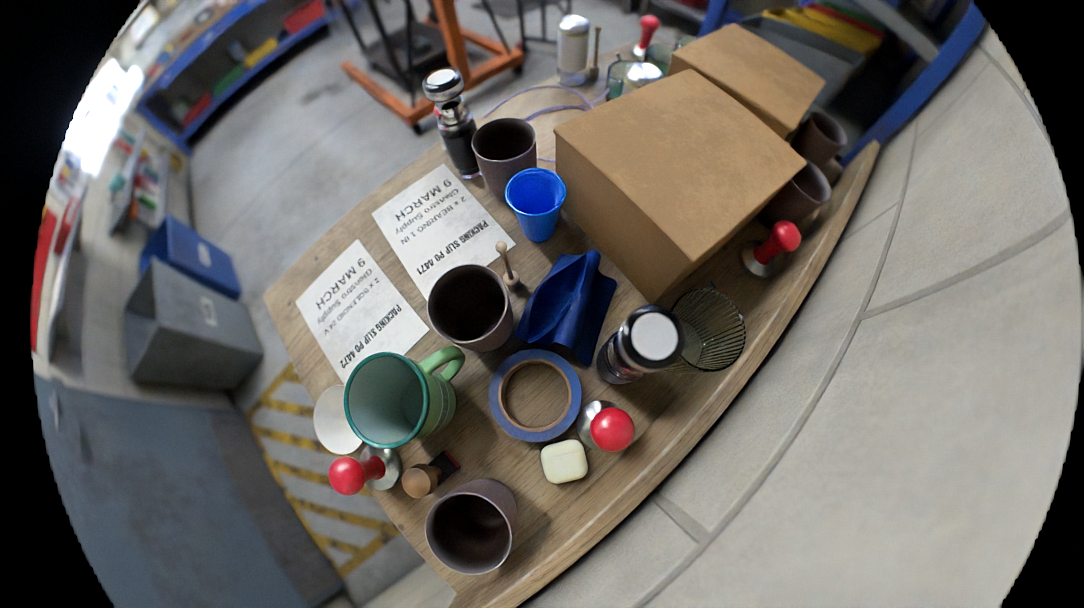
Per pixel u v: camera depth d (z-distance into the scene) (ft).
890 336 0.459
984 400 0.183
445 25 3.580
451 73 0.971
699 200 0.917
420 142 4.948
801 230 1.409
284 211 4.669
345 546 3.259
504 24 6.106
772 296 1.121
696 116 1.025
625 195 0.933
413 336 1.267
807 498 0.386
